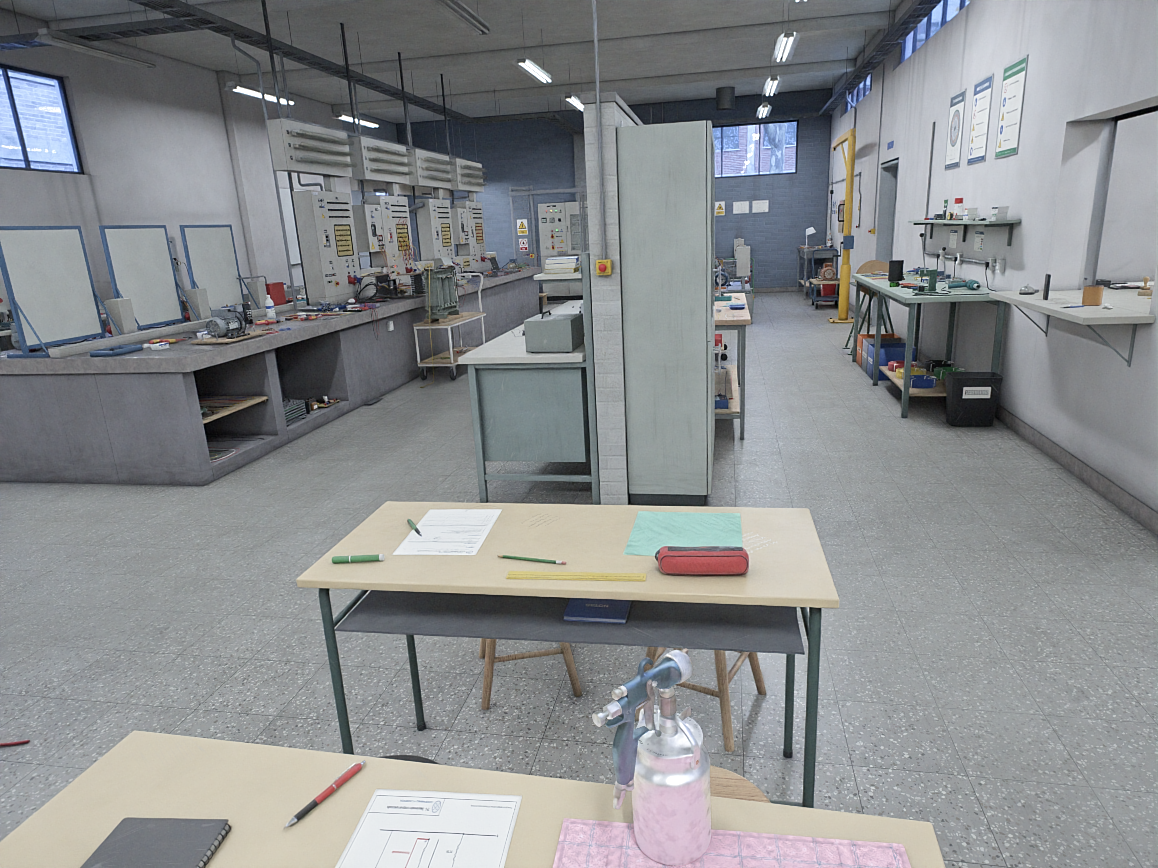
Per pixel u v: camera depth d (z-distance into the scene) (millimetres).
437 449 5339
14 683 2694
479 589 1627
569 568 1685
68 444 4893
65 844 976
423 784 1047
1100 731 2176
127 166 8729
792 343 9046
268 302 6455
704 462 3919
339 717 1826
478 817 983
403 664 2684
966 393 5170
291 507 4322
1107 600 2883
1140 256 4833
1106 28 3916
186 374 4624
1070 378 4285
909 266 8060
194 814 1014
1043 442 4623
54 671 2757
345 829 975
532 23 8616
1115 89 3818
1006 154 5272
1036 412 4749
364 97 12656
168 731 2382
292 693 2546
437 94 12700
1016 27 5131
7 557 3815
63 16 7576
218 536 3948
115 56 6975
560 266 3853
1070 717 2240
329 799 1028
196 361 4610
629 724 825
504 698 2460
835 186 13609
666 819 867
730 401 5476
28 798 2124
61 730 2416
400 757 1546
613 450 3968
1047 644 2614
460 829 964
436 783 1047
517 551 1788
